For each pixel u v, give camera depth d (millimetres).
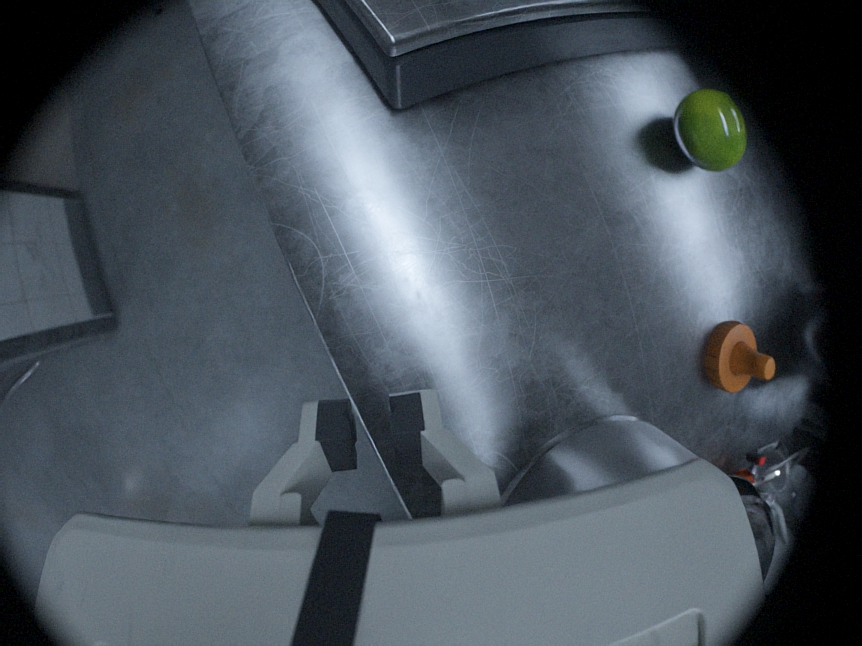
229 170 1024
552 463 206
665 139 181
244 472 1232
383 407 224
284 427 1192
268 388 1166
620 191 193
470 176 196
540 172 193
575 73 176
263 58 179
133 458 1245
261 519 90
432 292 210
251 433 1200
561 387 219
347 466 120
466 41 124
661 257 200
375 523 80
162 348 1149
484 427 226
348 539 77
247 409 1183
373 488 1228
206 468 1236
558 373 218
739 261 196
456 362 218
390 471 233
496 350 216
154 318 1128
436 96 185
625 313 209
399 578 71
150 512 1297
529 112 185
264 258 1083
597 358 215
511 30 121
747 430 223
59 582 63
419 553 74
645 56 166
